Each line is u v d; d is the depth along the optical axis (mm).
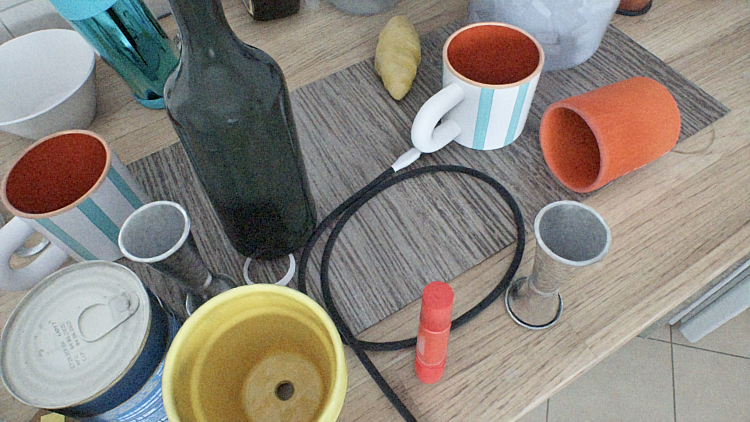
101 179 364
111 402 264
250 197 341
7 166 495
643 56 530
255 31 593
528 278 352
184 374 284
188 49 278
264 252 393
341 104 512
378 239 421
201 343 298
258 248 389
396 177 448
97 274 291
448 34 566
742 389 1183
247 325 318
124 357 262
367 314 384
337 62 554
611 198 435
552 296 350
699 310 1145
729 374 1204
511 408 344
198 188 461
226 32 280
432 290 244
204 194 457
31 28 549
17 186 380
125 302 278
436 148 442
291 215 375
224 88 285
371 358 369
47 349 267
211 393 305
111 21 425
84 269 293
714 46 539
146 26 455
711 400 1174
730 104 490
